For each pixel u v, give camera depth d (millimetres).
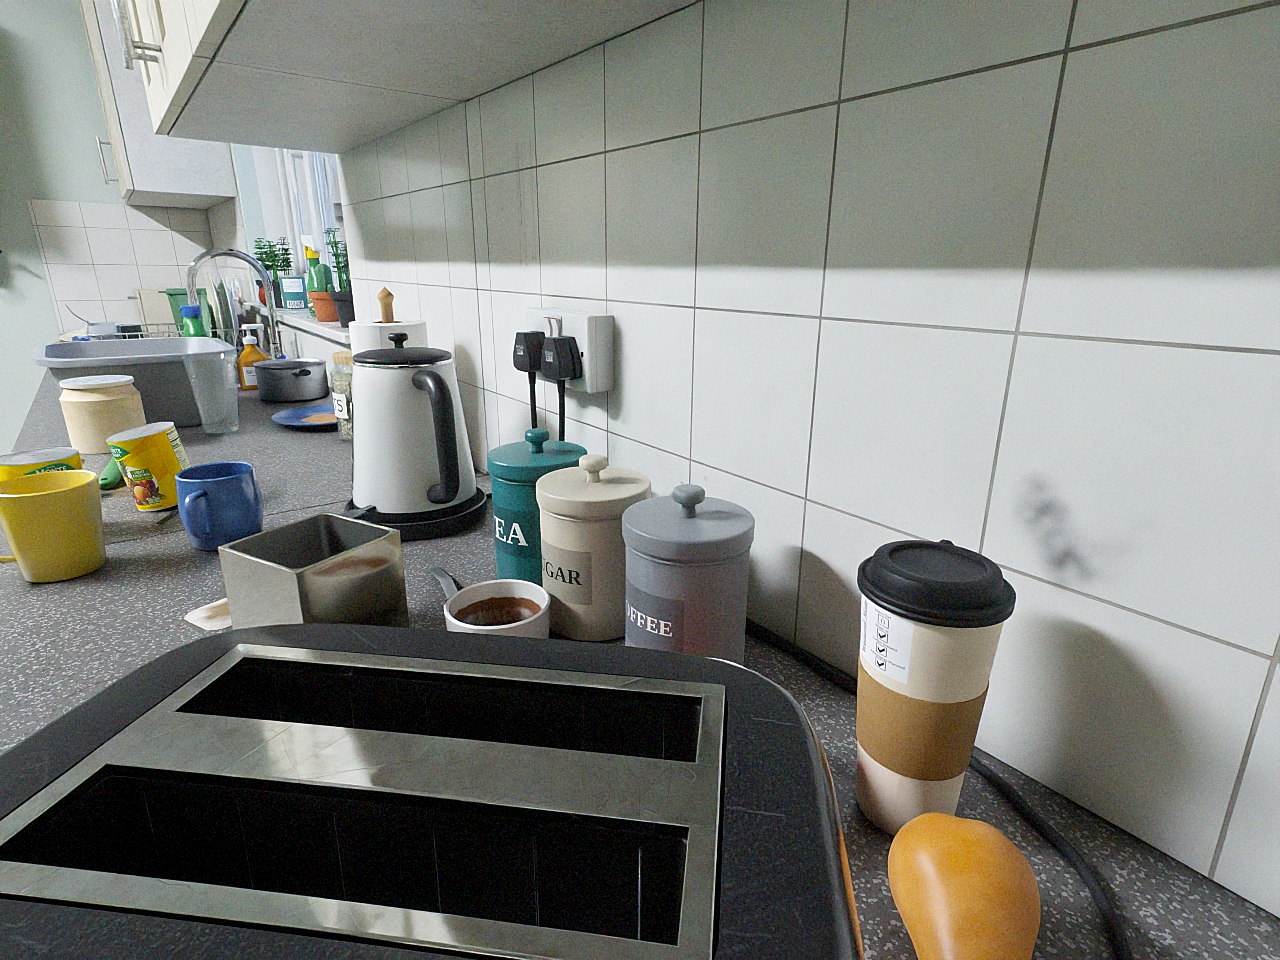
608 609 618
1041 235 404
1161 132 353
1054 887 387
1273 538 345
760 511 628
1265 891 374
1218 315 347
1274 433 338
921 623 367
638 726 239
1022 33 395
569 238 806
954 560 399
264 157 2511
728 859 170
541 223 851
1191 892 386
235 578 571
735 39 560
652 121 656
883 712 397
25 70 2783
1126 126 364
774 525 617
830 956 148
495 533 731
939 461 478
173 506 962
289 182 2495
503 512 706
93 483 746
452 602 600
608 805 185
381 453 835
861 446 528
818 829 180
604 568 605
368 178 1335
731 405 635
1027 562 442
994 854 327
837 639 580
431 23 649
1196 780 390
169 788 200
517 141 864
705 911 155
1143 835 417
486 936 149
